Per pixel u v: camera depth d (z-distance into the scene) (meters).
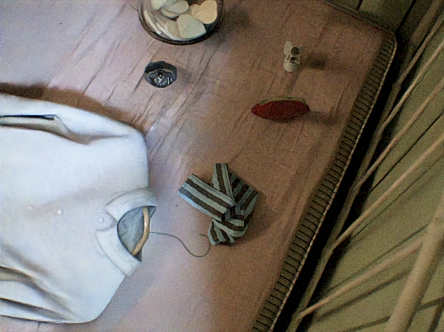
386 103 1.396
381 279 0.783
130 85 1.299
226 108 1.289
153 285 1.121
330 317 1.010
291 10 1.414
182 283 1.126
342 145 1.290
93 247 1.100
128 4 1.393
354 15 1.447
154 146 1.241
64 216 1.131
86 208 1.138
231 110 1.288
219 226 1.154
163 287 1.121
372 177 1.356
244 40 1.368
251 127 1.274
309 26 1.398
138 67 1.319
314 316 1.189
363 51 1.379
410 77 1.513
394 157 1.174
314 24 1.401
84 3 1.388
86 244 1.101
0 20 1.355
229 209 1.154
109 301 1.102
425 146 0.917
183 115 1.276
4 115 1.206
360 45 1.385
